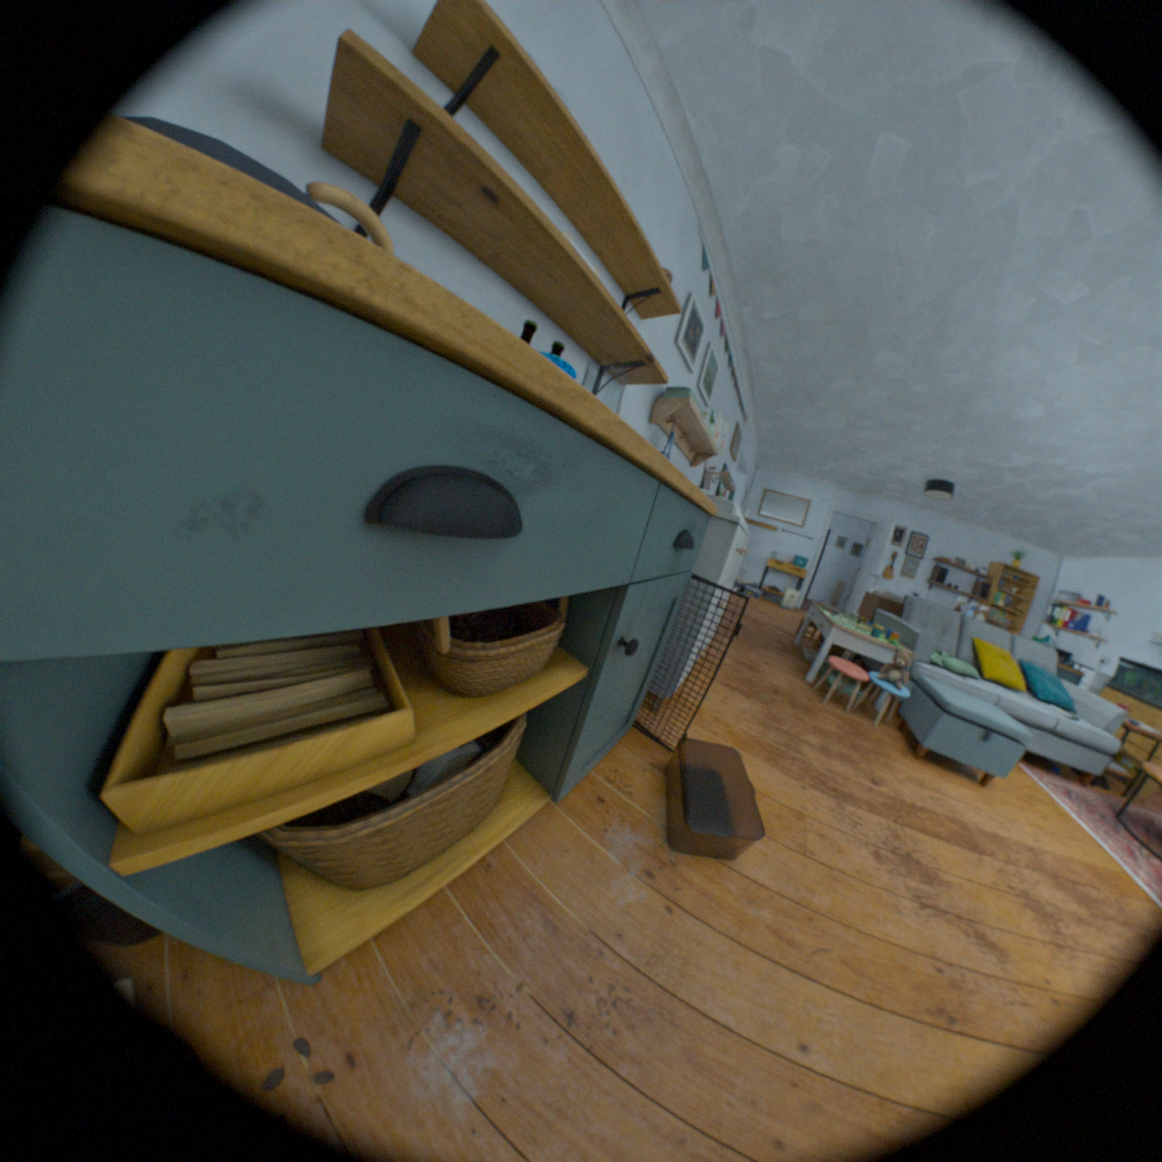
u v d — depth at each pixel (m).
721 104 0.328
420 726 0.209
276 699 0.129
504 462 0.160
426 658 0.284
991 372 0.774
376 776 0.144
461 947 0.172
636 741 0.795
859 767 0.744
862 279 0.823
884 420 1.848
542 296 0.466
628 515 0.316
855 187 0.439
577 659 0.434
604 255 0.552
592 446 0.225
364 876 0.162
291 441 0.067
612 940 0.237
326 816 0.233
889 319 0.949
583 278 0.396
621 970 0.188
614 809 0.531
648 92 0.316
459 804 0.275
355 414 0.084
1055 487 0.991
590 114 0.291
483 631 0.356
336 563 0.095
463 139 0.133
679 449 1.453
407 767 0.170
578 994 0.144
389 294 0.068
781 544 4.488
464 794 0.277
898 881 0.283
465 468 0.138
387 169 0.147
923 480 2.405
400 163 0.144
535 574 0.218
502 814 0.398
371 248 0.054
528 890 0.299
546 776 0.483
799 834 0.481
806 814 0.547
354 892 0.160
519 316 0.487
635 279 0.626
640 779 0.643
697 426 1.220
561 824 0.459
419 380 0.101
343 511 0.093
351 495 0.094
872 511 3.595
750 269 1.084
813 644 2.346
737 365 1.952
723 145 0.481
